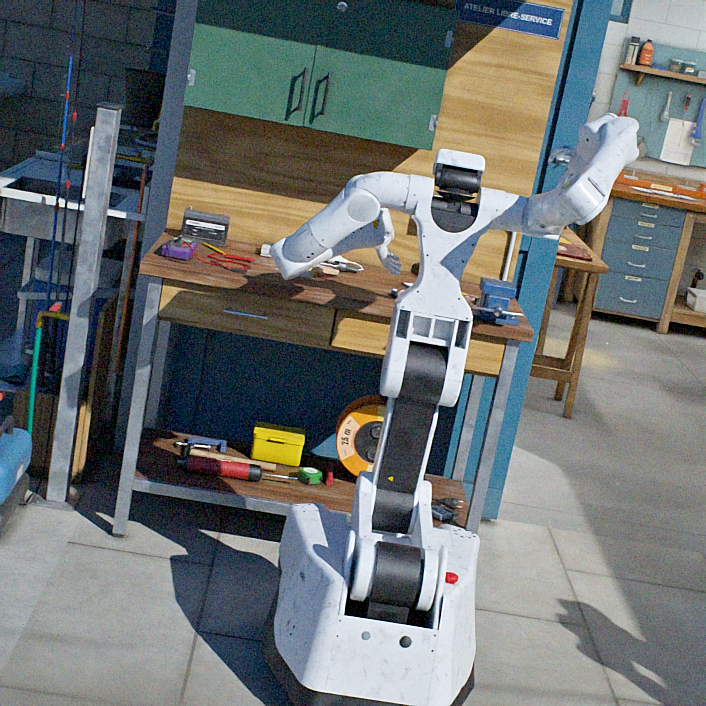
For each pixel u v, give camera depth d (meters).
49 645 3.519
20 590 3.786
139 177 5.339
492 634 4.079
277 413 4.877
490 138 4.515
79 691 3.328
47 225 4.783
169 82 4.613
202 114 4.477
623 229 8.920
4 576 3.851
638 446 6.351
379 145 4.514
